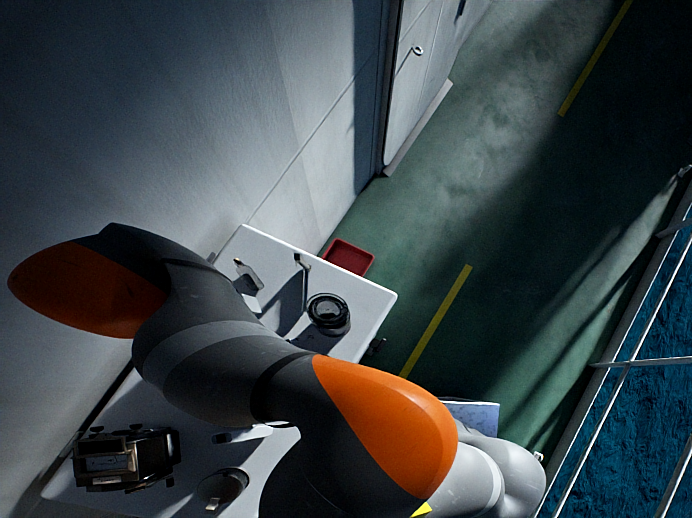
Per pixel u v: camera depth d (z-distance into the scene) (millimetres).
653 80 1739
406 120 1193
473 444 572
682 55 1798
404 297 1354
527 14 1505
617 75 1666
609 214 1665
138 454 502
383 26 748
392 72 877
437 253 1393
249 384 191
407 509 175
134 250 249
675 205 1800
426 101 1286
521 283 1518
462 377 1437
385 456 165
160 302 271
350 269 1284
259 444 654
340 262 1272
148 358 203
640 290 1683
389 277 1334
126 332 269
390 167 1323
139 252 250
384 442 167
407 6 733
